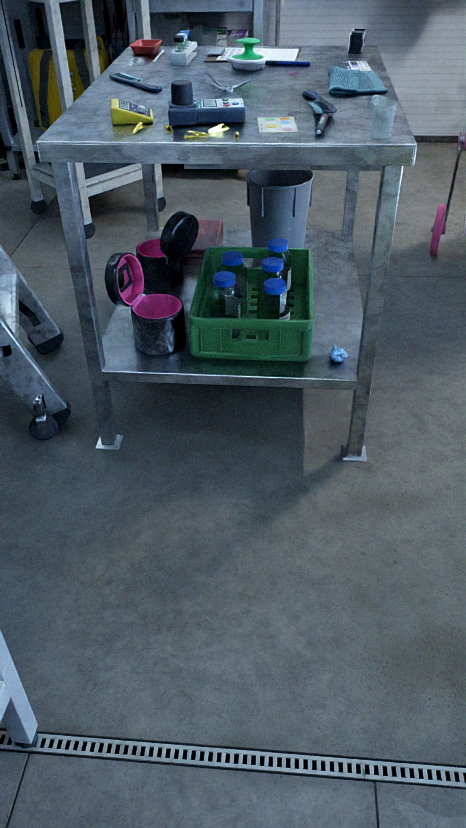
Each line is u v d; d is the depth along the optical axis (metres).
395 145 1.251
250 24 3.468
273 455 1.781
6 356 1.706
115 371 1.659
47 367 2.118
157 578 1.479
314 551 1.529
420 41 3.449
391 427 1.860
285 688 1.275
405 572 1.479
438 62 3.501
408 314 2.326
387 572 1.480
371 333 1.527
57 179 1.366
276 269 1.699
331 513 1.618
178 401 1.970
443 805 1.111
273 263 1.705
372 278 1.442
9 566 1.512
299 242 2.091
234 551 1.533
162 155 1.301
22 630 1.384
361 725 1.217
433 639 1.350
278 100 1.501
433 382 2.018
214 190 3.257
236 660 1.322
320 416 1.904
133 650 1.343
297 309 1.850
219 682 1.287
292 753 1.186
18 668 1.318
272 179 2.116
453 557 1.508
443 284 2.486
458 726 1.213
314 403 1.950
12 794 1.138
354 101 1.483
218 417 1.909
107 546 1.552
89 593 1.451
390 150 1.257
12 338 1.680
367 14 3.395
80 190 2.713
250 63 1.705
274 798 1.125
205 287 1.869
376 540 1.550
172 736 1.209
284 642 1.351
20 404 1.973
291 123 1.360
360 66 1.736
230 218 2.993
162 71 1.739
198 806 1.117
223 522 1.602
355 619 1.389
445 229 2.606
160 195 3.014
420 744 1.189
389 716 1.229
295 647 1.342
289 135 1.304
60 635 1.373
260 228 2.054
